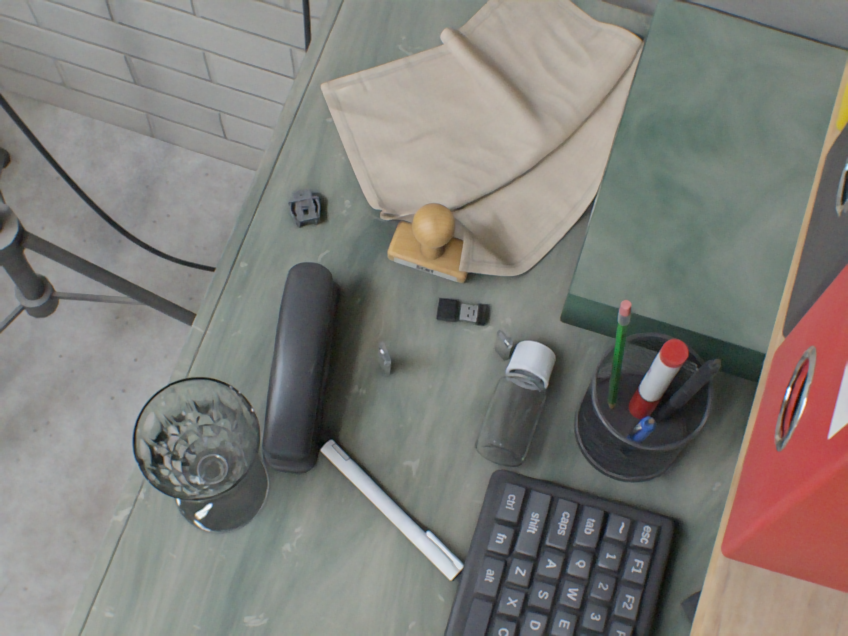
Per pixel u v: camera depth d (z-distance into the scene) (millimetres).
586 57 1124
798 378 439
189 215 1883
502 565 981
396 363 1048
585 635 963
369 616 987
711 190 1023
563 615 968
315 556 1000
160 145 1916
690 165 1029
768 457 441
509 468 1024
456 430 1033
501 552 984
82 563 1730
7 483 1760
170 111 1819
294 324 994
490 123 1113
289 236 1079
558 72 1124
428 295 1066
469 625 968
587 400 975
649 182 1024
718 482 1025
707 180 1026
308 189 1082
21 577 1723
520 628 972
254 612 986
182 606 987
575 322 1052
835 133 527
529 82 1124
